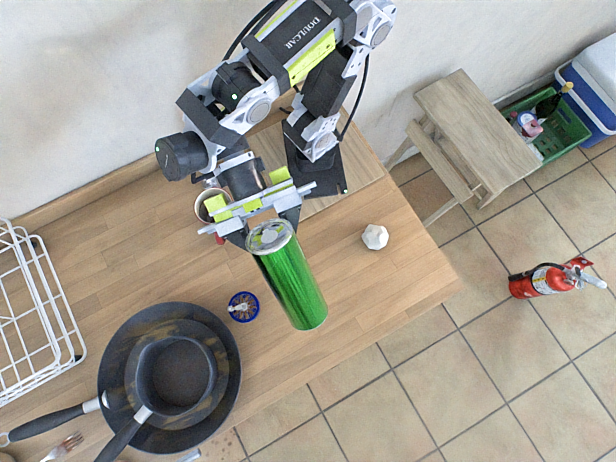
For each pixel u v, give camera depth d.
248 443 1.569
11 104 0.592
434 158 1.278
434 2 0.915
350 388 1.624
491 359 1.652
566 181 1.873
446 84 1.223
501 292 1.729
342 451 1.561
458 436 1.573
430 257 0.858
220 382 0.786
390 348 1.666
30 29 0.511
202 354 0.797
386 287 0.840
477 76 1.469
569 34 1.577
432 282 0.843
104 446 0.759
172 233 0.876
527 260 1.768
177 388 0.779
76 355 0.789
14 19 0.491
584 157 1.907
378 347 1.670
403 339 1.676
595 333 1.679
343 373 1.640
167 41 0.635
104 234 0.877
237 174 0.579
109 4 0.535
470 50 1.241
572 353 1.657
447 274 0.847
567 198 1.849
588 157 1.907
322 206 0.883
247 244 0.584
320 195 0.879
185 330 0.814
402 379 1.632
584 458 1.548
